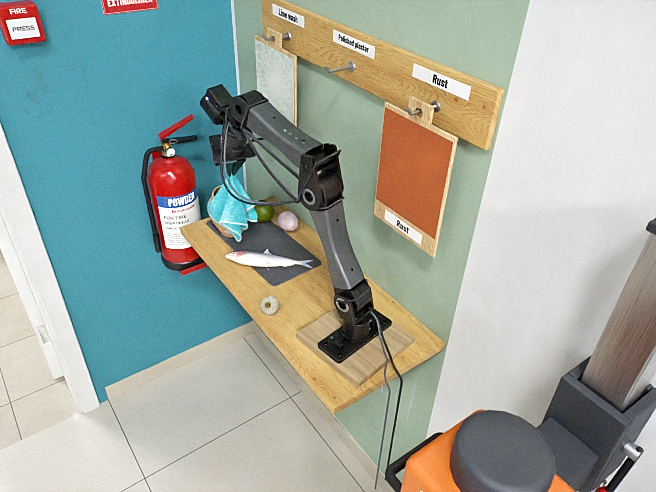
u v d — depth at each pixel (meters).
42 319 1.896
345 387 1.207
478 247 1.125
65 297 1.825
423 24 1.049
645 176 0.800
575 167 0.885
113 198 1.743
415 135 1.074
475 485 0.671
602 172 0.851
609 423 0.832
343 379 1.224
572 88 0.846
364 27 1.190
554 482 0.718
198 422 2.095
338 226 1.178
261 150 1.807
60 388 2.209
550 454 0.690
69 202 1.666
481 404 1.291
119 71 1.557
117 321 2.001
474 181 1.073
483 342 1.211
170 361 2.257
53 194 1.625
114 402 2.160
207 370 2.298
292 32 1.394
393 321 1.376
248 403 2.170
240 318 2.385
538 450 0.692
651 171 0.790
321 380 1.220
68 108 1.528
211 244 1.615
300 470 1.948
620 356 0.800
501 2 0.897
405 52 1.092
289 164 1.679
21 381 2.234
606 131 0.824
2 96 1.421
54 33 1.417
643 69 0.755
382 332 1.286
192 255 1.828
